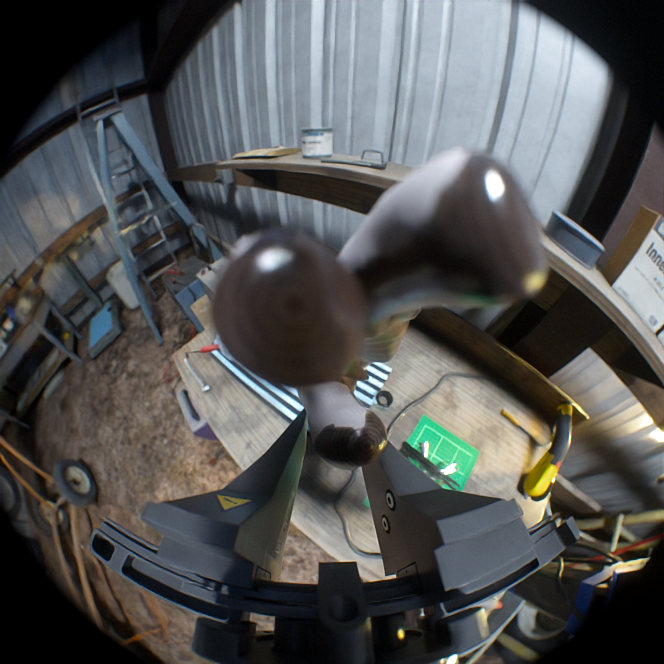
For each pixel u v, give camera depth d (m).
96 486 0.656
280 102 0.556
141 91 0.630
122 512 0.633
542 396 0.412
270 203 1.092
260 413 0.440
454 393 0.479
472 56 0.156
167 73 0.584
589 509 0.365
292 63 0.382
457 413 0.447
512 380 0.471
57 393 0.981
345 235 0.898
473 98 0.252
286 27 0.235
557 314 0.317
